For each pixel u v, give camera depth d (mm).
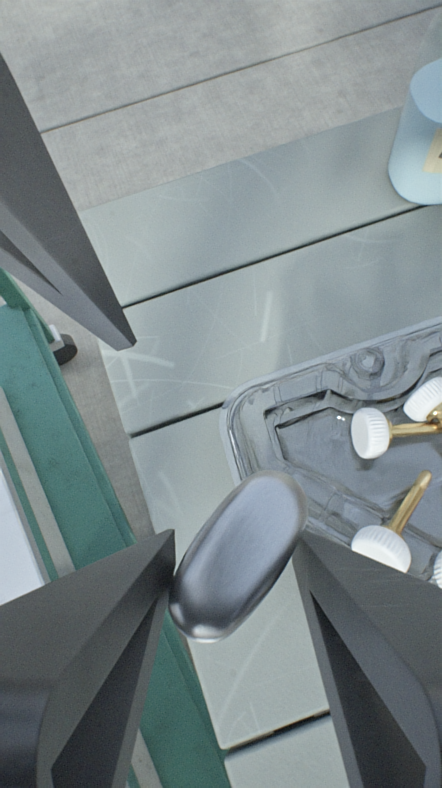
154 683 680
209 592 111
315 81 1280
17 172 102
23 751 64
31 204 105
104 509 756
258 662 316
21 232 107
